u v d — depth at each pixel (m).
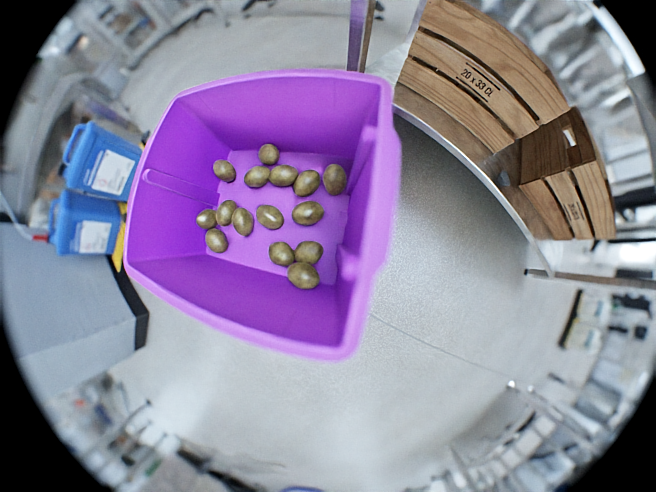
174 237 0.329
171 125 0.233
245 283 0.336
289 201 0.492
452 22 0.116
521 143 0.341
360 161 0.284
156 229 0.265
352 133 0.373
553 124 0.186
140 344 0.386
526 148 0.314
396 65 0.358
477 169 0.338
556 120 0.171
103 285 0.278
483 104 0.278
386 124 0.200
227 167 0.439
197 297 0.205
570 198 0.183
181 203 0.340
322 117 0.326
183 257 0.360
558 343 0.438
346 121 0.330
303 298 0.336
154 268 0.224
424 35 0.178
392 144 0.198
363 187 0.261
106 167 0.240
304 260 0.417
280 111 0.310
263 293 0.311
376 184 0.193
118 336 0.244
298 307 0.287
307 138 0.420
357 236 0.242
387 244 0.188
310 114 0.319
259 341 0.176
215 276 0.318
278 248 0.414
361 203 0.256
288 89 0.243
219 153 0.449
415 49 0.224
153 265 0.233
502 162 0.338
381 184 0.193
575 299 0.461
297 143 0.451
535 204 0.317
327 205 0.493
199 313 0.177
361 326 0.180
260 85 0.228
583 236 0.185
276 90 0.245
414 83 0.323
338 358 0.176
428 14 0.125
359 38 0.200
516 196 0.331
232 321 0.183
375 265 0.186
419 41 0.198
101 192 0.255
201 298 0.207
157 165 0.233
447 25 0.128
